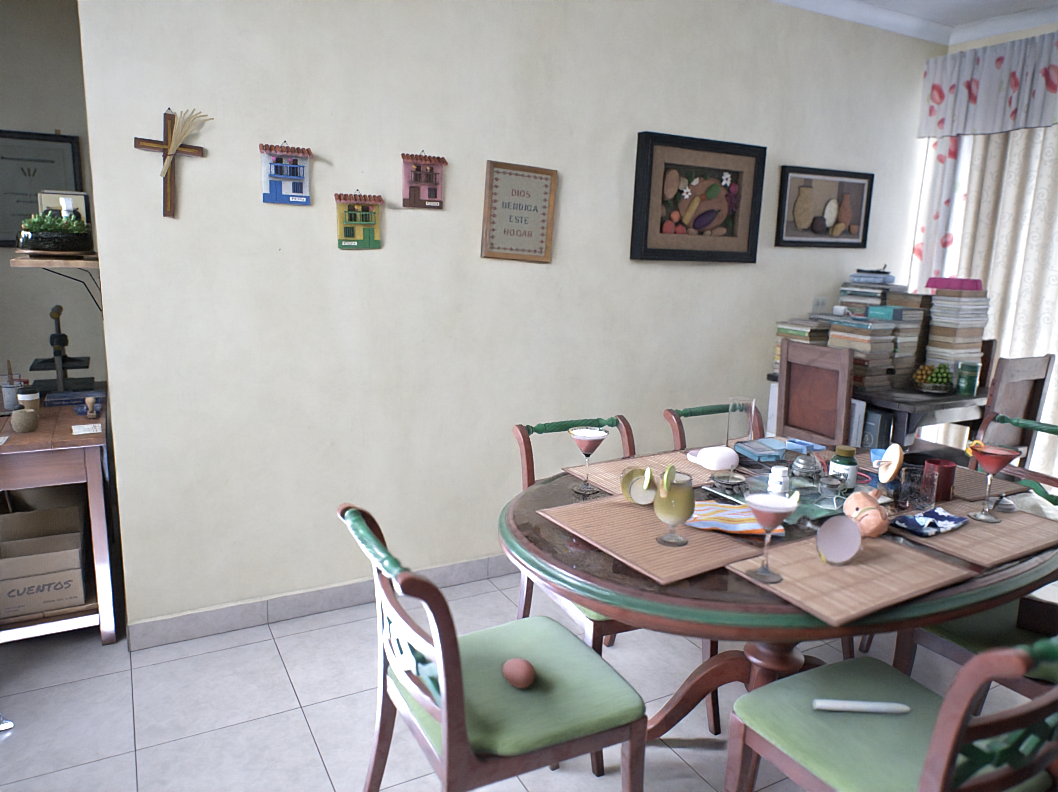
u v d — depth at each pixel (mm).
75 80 3483
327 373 2694
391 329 2778
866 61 3687
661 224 3259
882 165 3881
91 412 2669
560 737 1484
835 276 3868
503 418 3079
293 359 2627
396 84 2620
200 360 2483
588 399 3266
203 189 2392
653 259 3215
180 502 2536
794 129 3545
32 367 2943
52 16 3398
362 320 2719
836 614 1356
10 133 3389
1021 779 1286
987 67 3599
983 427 2761
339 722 2211
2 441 2341
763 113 3436
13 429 2486
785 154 3547
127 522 2468
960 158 3891
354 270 2672
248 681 2399
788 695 1610
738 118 3372
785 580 1483
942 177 3939
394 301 2764
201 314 2458
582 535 1679
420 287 2802
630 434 2486
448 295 2862
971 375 3279
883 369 3387
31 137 3432
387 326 2769
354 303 2694
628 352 3322
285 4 2406
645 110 3129
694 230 3330
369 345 2749
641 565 1531
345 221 2593
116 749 2066
